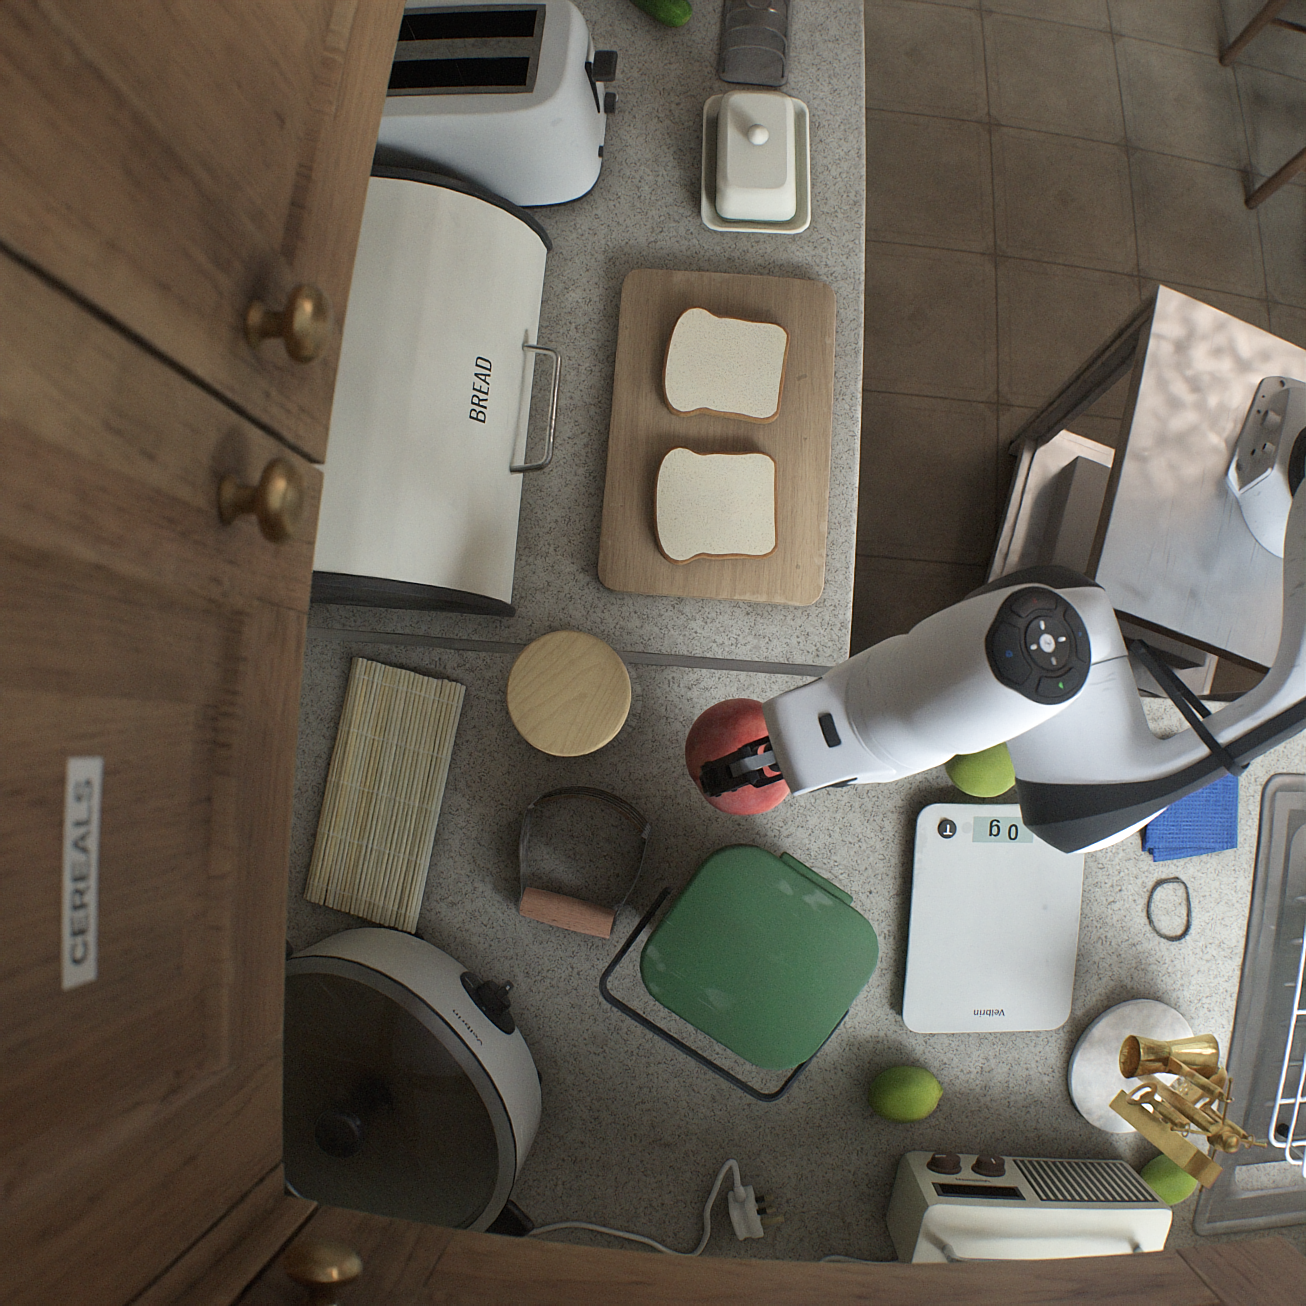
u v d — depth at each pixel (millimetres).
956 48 2035
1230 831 997
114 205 311
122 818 360
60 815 318
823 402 1057
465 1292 437
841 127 1096
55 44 258
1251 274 1956
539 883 1055
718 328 1057
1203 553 1183
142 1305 348
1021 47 2027
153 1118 376
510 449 1037
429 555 953
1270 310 1948
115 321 328
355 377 928
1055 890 1003
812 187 1093
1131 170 1990
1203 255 1966
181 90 348
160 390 363
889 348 1994
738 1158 1020
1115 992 1007
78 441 313
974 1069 1011
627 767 1058
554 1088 1038
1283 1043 990
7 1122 283
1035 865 1007
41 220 273
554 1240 1024
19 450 281
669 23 1096
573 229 1106
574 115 955
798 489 1052
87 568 333
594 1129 1032
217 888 451
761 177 1034
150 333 350
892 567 1962
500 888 1057
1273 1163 974
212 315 396
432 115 928
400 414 940
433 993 908
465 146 972
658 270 1080
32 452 288
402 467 939
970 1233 859
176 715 400
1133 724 665
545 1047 1042
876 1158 1010
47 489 298
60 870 318
